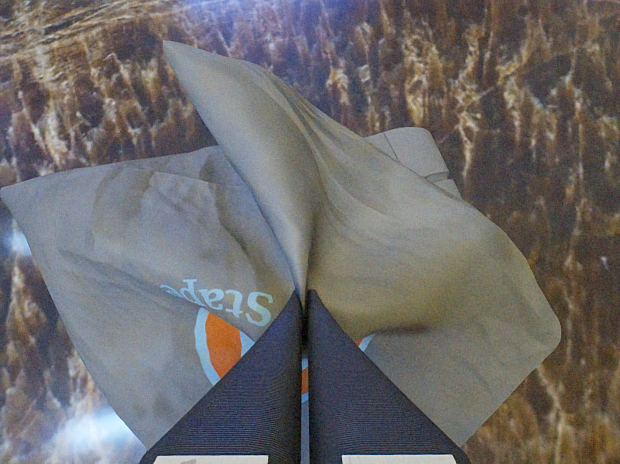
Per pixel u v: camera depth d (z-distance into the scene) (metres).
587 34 0.258
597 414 0.184
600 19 0.261
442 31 0.264
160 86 0.259
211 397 0.058
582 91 0.243
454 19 0.267
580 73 0.248
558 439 0.181
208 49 0.268
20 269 0.221
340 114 0.246
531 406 0.186
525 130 0.236
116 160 0.242
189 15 0.279
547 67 0.250
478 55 0.256
